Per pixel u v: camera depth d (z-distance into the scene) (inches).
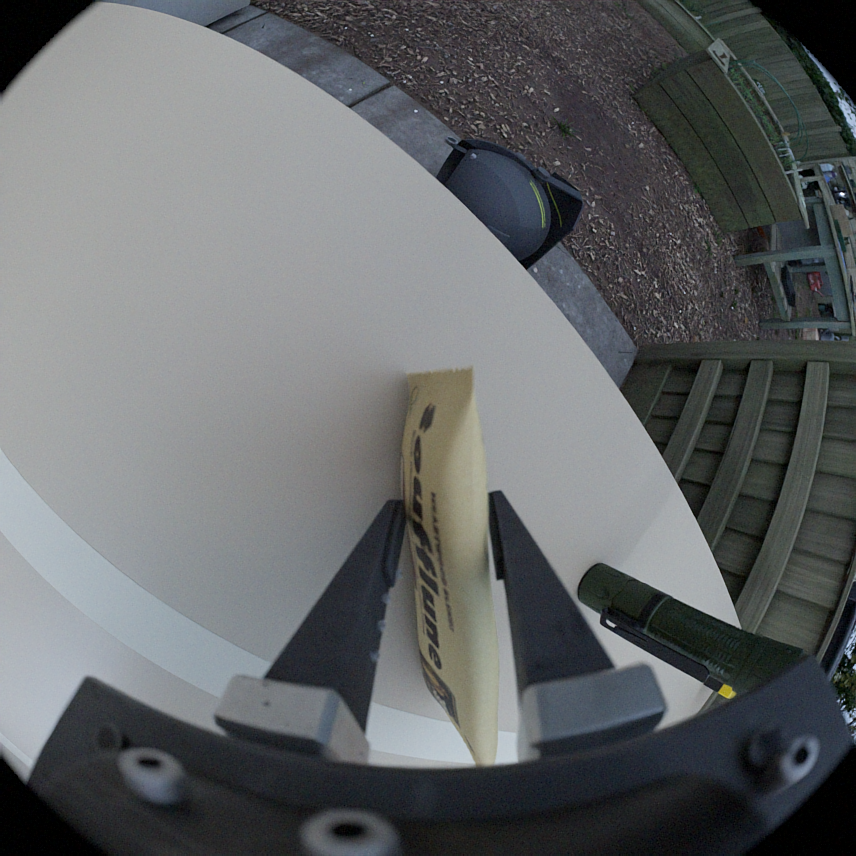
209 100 3.76
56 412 3.57
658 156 49.74
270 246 4.59
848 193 56.97
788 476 21.13
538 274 40.45
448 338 5.69
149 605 4.28
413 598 5.89
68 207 3.14
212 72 3.61
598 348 44.74
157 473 4.30
